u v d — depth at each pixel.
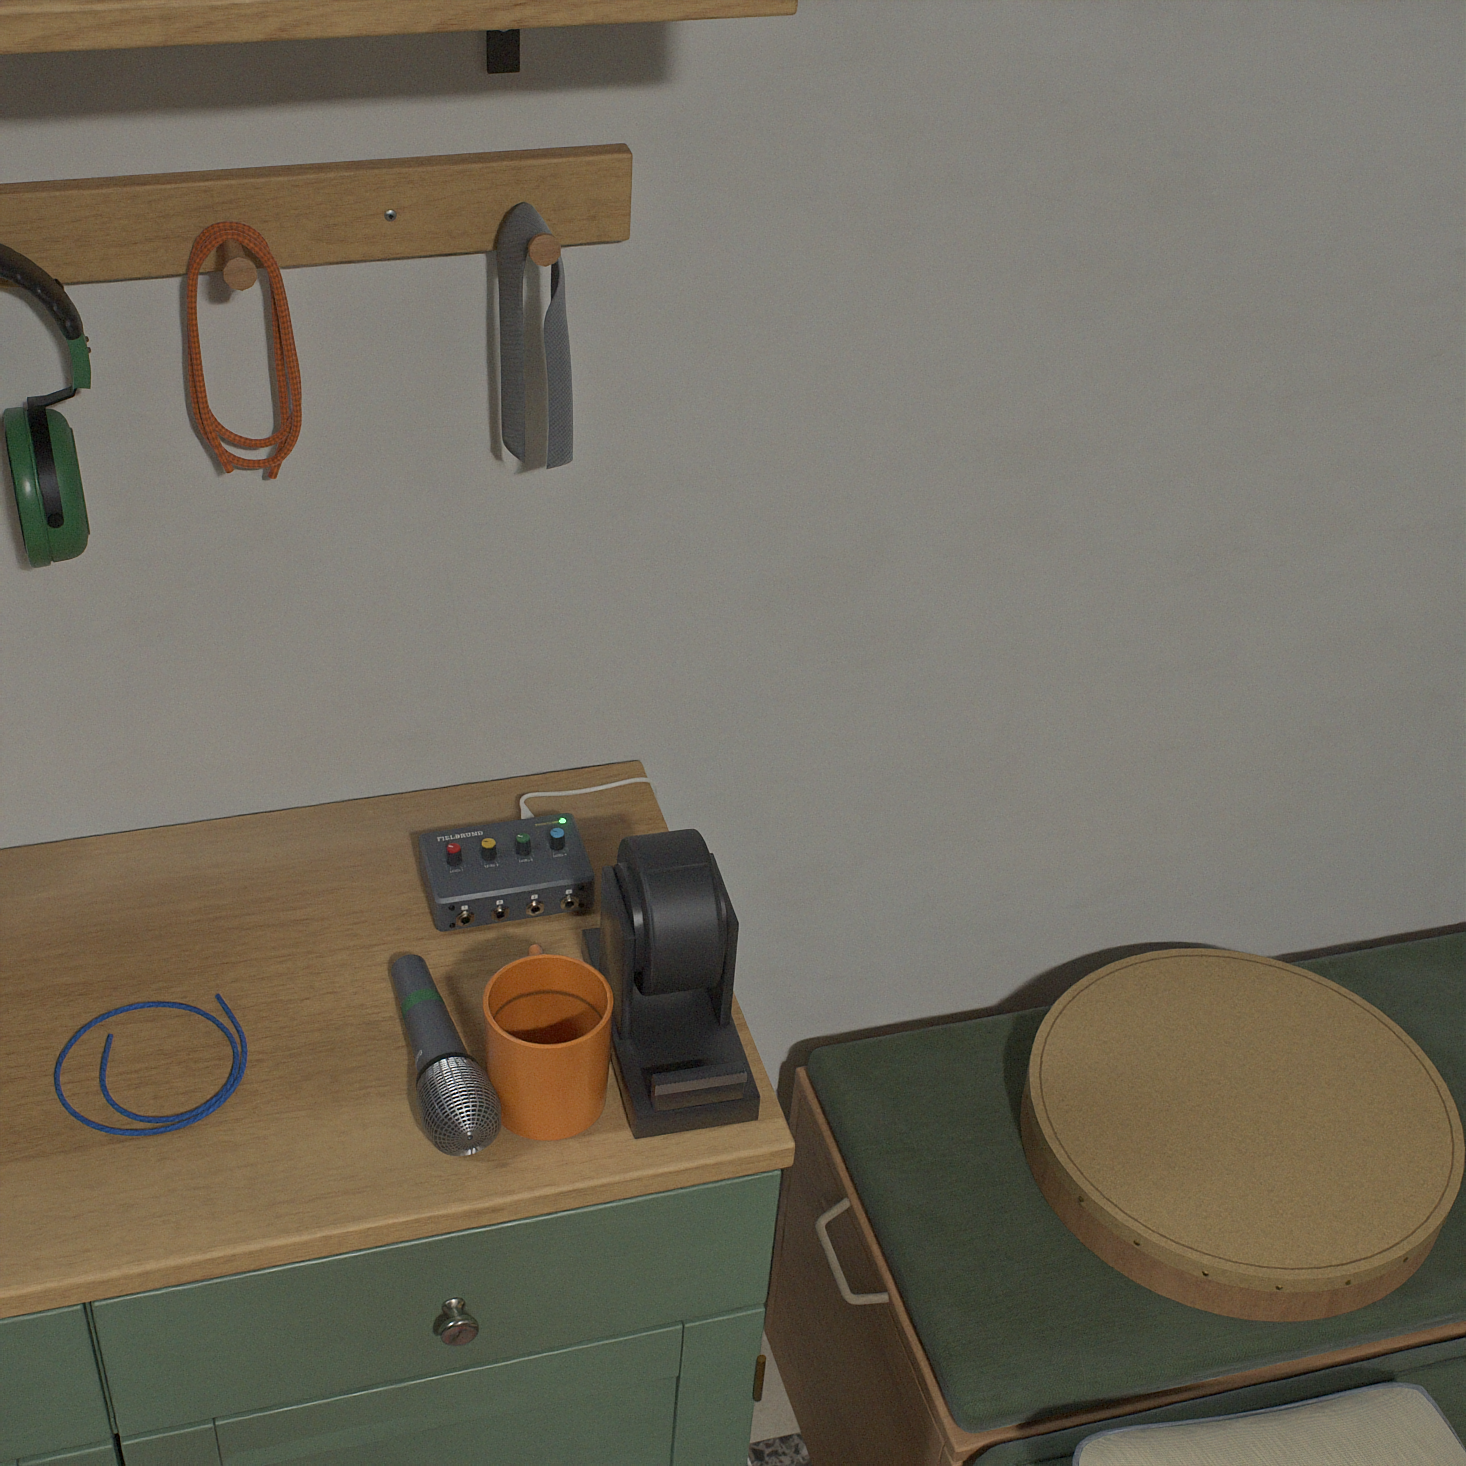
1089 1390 1.619
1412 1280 1.712
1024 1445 1.589
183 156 1.271
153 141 1.260
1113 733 1.812
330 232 1.306
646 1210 1.370
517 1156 1.346
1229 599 1.750
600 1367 1.468
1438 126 1.511
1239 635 1.780
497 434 1.454
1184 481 1.655
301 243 1.305
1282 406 1.635
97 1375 1.322
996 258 1.477
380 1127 1.358
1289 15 1.421
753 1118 1.376
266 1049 1.404
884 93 1.374
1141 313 1.542
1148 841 1.914
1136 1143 1.730
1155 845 1.920
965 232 1.457
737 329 1.455
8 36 0.958
